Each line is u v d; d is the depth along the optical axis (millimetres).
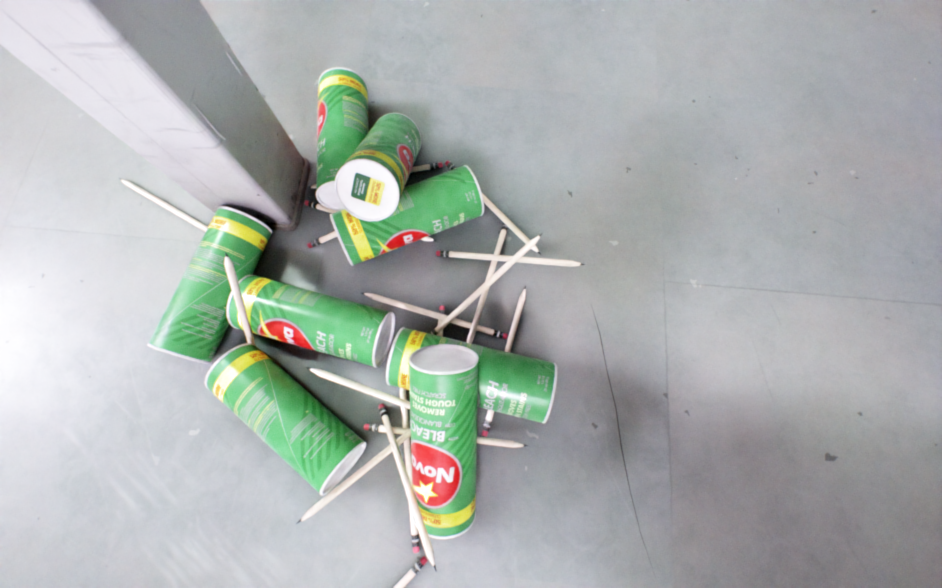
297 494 479
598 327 525
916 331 519
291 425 436
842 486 474
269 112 480
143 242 566
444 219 513
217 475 486
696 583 450
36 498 482
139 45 302
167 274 553
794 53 634
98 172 596
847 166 582
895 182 574
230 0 678
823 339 518
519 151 595
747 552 457
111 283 551
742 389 503
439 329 514
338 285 546
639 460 484
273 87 631
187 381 515
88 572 461
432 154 596
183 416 504
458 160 593
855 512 466
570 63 635
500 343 522
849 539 459
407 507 474
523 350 520
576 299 536
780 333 521
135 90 331
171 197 583
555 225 564
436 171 589
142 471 488
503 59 639
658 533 463
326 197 533
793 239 554
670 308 531
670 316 529
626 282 541
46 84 638
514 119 610
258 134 462
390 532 467
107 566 462
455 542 464
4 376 520
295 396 455
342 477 477
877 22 648
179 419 503
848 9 655
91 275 554
